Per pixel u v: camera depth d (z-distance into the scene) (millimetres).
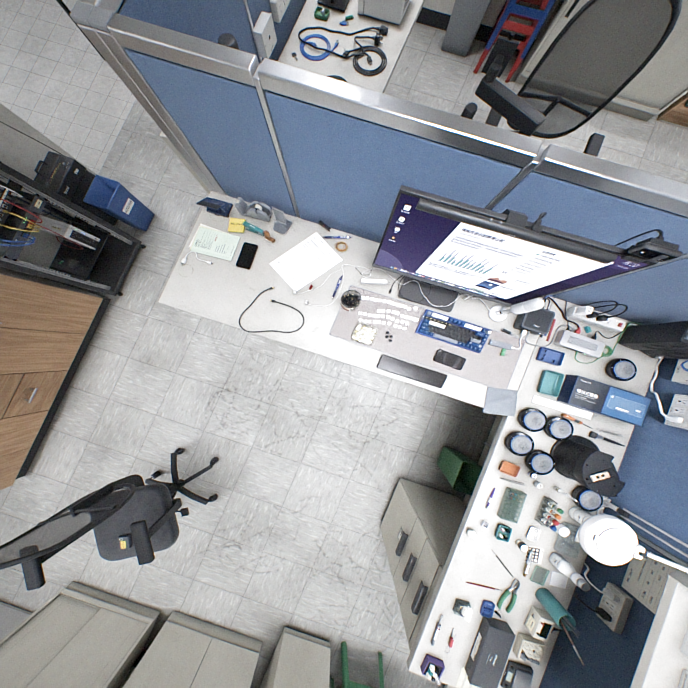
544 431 872
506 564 848
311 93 466
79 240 1340
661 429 817
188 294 904
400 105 454
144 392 1622
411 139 495
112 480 1593
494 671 793
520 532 854
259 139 624
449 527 1185
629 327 876
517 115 550
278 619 1542
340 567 1557
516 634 836
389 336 884
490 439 1544
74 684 1166
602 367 883
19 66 1749
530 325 845
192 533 1572
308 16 961
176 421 1611
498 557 850
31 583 934
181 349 1636
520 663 828
